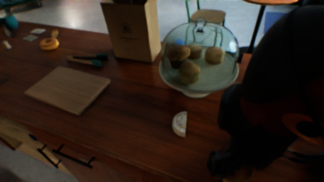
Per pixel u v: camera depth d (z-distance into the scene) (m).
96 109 0.712
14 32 1.258
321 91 0.152
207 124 0.626
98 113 0.697
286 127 0.205
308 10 0.159
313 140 0.182
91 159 0.746
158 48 0.937
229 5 3.614
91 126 0.657
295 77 0.155
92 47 1.040
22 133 1.319
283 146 0.244
